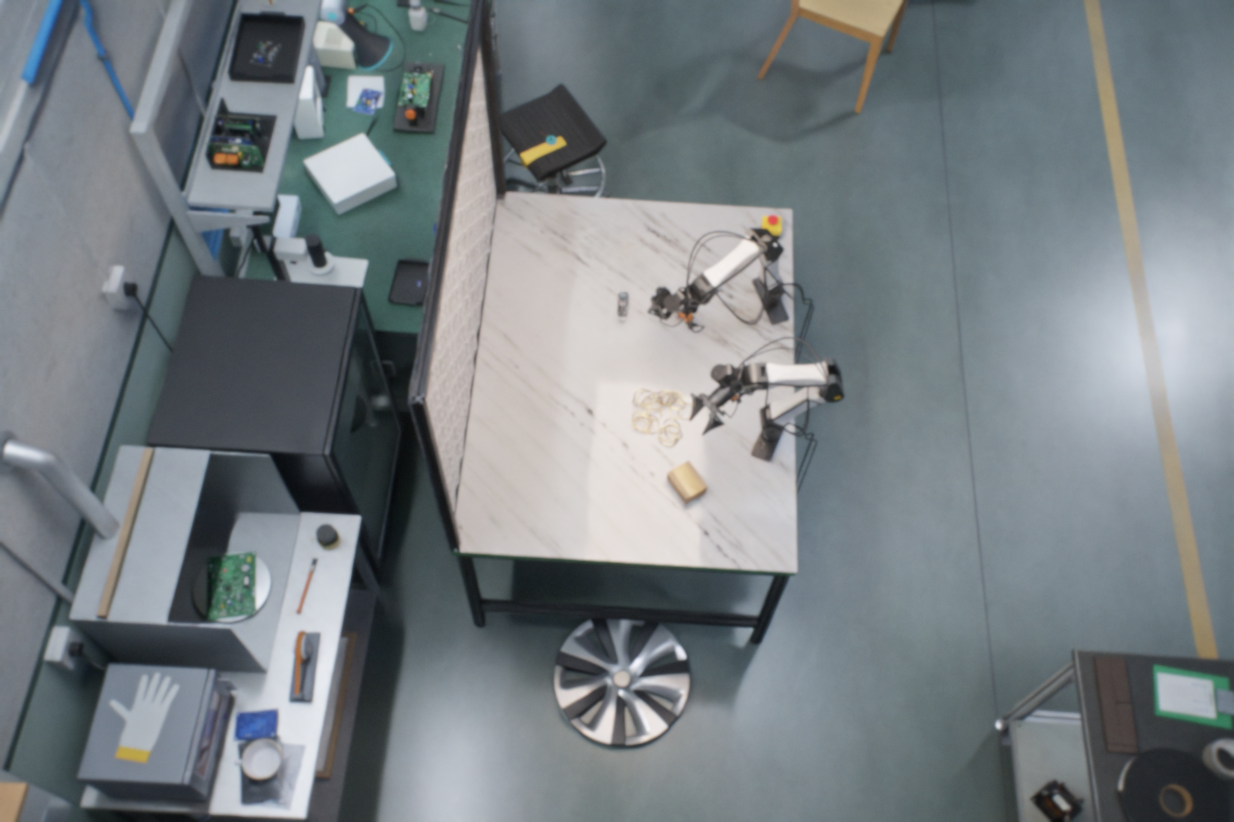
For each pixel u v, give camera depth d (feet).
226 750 10.923
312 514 12.045
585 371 13.034
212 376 11.642
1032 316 16.614
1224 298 16.842
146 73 11.222
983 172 17.814
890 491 15.268
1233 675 11.544
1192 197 17.684
